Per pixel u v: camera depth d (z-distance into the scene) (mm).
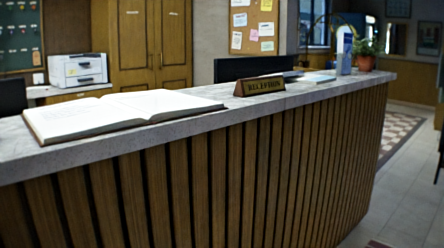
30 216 486
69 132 492
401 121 4756
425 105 5606
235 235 909
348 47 1446
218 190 813
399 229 1925
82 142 485
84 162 491
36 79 2410
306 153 1123
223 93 921
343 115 1310
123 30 2487
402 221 2016
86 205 551
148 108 642
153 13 2654
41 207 487
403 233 1874
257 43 2453
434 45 5259
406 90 5854
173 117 631
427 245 1713
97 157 507
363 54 1664
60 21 2465
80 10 2572
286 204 1105
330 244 1565
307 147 1119
